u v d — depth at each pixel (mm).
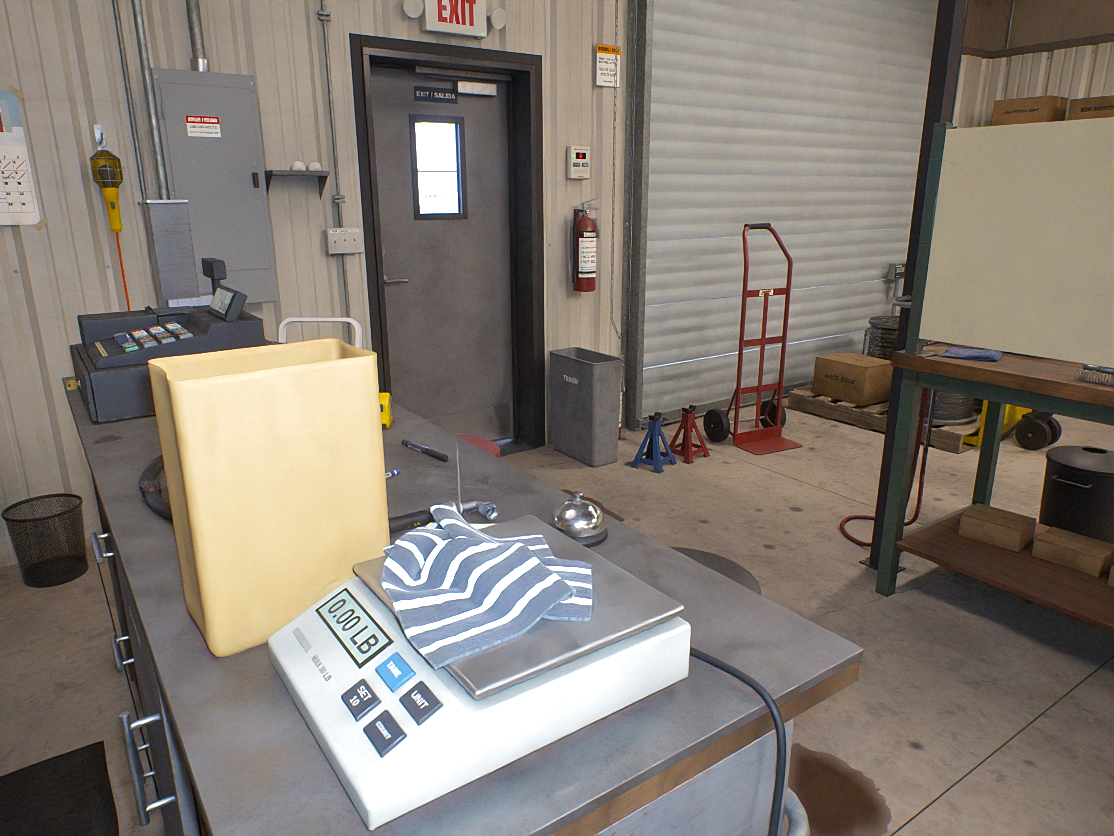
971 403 4449
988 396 2360
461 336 4212
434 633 676
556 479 3939
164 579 963
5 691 2270
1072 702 2196
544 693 637
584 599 724
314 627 767
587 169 4149
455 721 602
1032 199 2139
